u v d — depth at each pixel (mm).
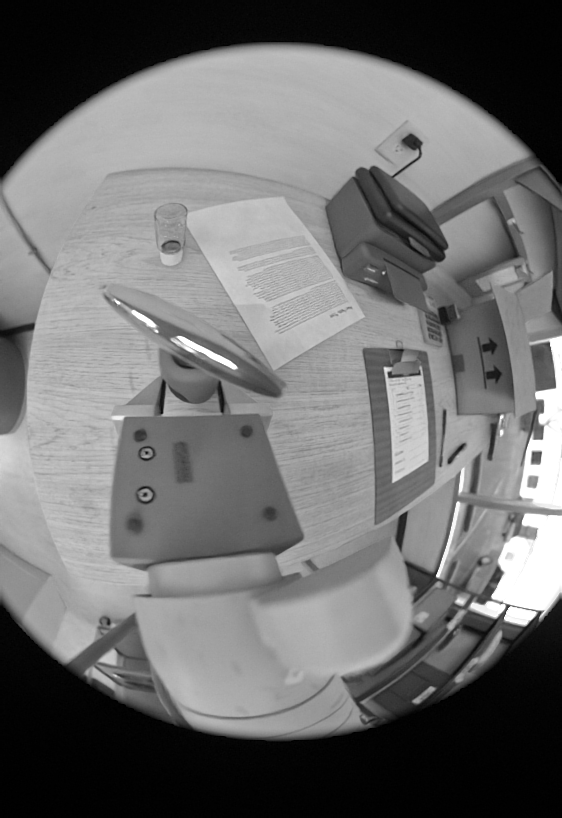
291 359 288
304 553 271
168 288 233
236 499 82
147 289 223
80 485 169
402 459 359
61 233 262
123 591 691
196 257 250
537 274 350
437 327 444
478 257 456
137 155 171
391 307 392
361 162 252
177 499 74
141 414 109
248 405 139
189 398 133
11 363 476
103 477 185
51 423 161
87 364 188
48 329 162
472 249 430
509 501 699
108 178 180
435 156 167
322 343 312
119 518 58
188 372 94
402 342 388
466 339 437
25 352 625
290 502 87
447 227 381
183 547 60
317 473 290
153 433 94
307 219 334
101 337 197
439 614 607
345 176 301
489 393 382
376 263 289
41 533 527
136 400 121
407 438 368
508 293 264
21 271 270
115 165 169
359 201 259
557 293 309
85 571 141
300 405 289
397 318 396
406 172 246
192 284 246
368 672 416
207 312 252
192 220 248
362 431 327
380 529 1453
